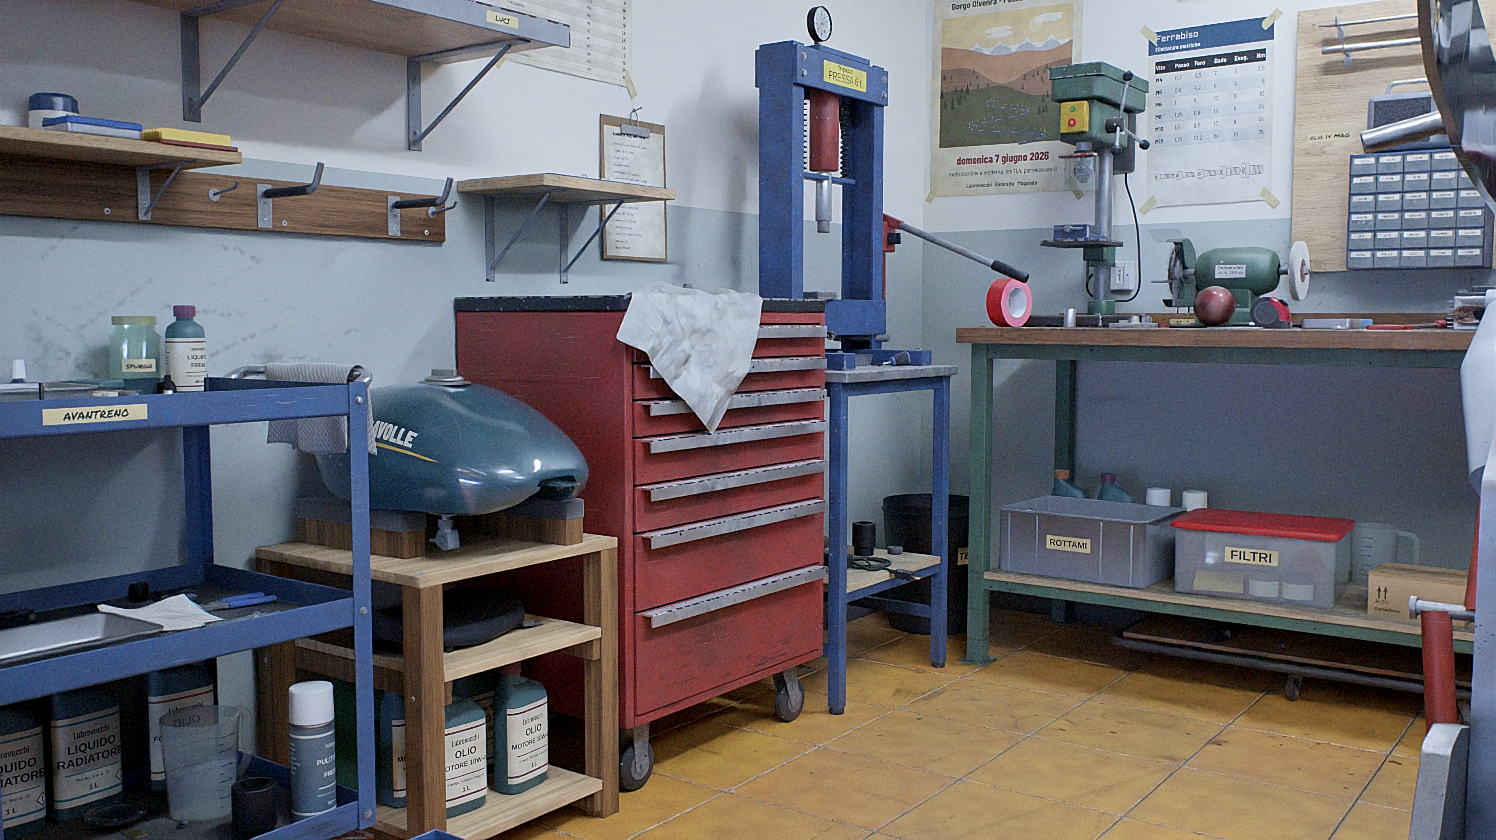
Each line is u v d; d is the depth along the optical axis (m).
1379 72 3.396
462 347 2.648
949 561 3.774
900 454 4.192
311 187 2.185
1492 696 0.682
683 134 3.229
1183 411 3.781
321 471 2.264
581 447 2.471
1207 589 3.190
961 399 4.198
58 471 2.030
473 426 2.154
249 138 2.269
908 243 4.169
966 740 2.858
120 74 2.079
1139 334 3.133
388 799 2.259
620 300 2.386
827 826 2.373
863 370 3.076
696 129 3.270
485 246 2.721
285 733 2.304
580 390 2.463
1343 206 3.467
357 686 1.940
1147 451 3.851
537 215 2.838
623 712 2.450
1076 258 3.942
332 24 2.249
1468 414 0.794
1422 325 3.213
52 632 1.747
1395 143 1.275
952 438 4.226
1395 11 3.365
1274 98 3.580
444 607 2.336
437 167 2.608
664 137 3.163
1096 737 2.879
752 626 2.755
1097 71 3.439
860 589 3.103
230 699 2.291
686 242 3.259
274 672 2.280
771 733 2.904
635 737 2.526
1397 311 3.433
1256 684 3.296
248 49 2.259
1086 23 3.878
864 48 3.898
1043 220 3.996
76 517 2.056
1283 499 3.633
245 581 2.134
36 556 2.008
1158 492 3.558
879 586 3.176
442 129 2.614
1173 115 3.741
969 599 3.498
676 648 2.550
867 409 4.011
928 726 2.955
